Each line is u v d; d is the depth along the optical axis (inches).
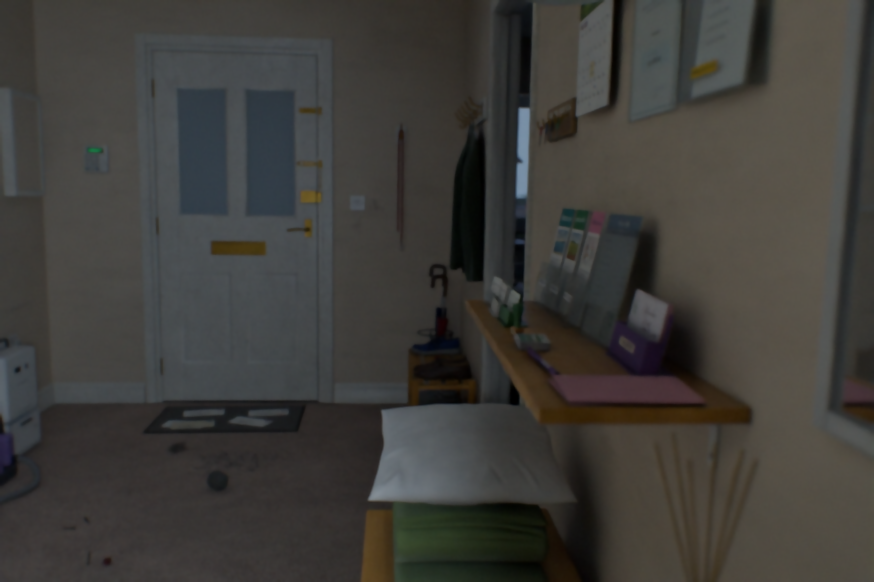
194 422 160.26
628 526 51.95
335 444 149.10
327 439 152.00
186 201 170.88
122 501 120.28
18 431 137.14
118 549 104.38
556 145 75.95
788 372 31.28
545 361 41.39
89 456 139.98
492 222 126.74
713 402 35.08
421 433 60.23
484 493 55.15
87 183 168.36
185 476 131.17
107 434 152.55
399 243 174.62
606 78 54.95
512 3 114.11
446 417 62.18
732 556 36.21
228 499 121.82
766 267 33.20
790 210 31.25
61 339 172.56
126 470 133.43
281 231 172.52
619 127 54.92
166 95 166.95
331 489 126.67
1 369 132.39
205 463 137.34
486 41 133.93
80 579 96.25
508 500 55.60
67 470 132.91
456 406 64.73
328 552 104.64
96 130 166.98
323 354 176.29
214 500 121.33
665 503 45.05
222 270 172.83
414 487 55.10
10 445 127.84
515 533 55.63
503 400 130.99
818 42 29.31
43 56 164.23
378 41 168.33
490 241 127.15
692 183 41.47
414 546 54.76
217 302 173.83
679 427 42.99
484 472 55.77
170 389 175.71
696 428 40.60
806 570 29.79
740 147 35.79
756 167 34.20
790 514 31.02
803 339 30.17
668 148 45.13
